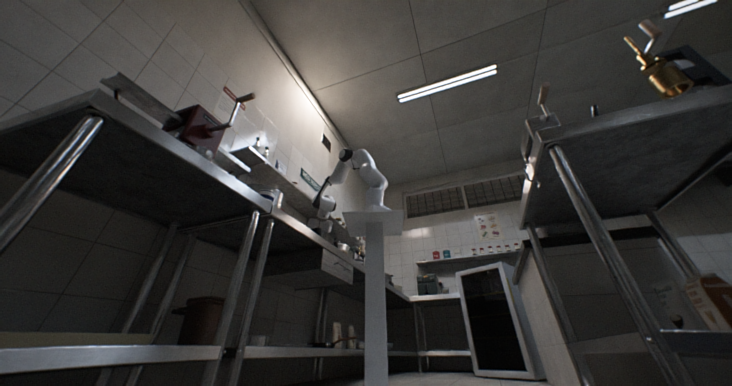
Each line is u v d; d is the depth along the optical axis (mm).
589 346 965
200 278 1548
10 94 1055
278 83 2699
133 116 823
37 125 835
